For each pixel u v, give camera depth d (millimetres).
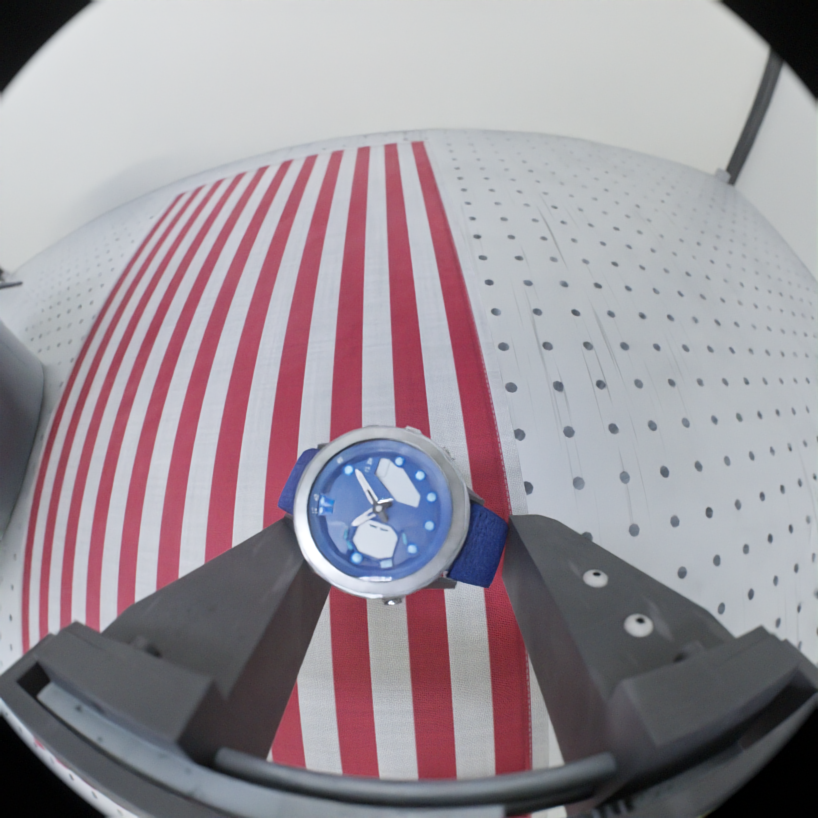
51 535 132
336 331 184
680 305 184
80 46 124
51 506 141
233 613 55
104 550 129
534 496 137
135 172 332
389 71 274
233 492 144
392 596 73
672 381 158
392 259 210
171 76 225
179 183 359
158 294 223
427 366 168
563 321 180
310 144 352
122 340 203
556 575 69
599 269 201
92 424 169
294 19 201
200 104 273
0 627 94
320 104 307
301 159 320
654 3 129
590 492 135
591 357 167
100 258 289
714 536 115
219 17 175
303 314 192
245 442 156
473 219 236
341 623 115
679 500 127
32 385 177
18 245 353
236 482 146
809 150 137
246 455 152
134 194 365
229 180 319
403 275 202
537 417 154
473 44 238
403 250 214
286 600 64
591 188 260
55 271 313
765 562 101
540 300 188
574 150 311
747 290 192
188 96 258
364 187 265
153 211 323
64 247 355
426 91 298
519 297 190
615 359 166
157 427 164
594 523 128
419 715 95
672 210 247
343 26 217
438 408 157
